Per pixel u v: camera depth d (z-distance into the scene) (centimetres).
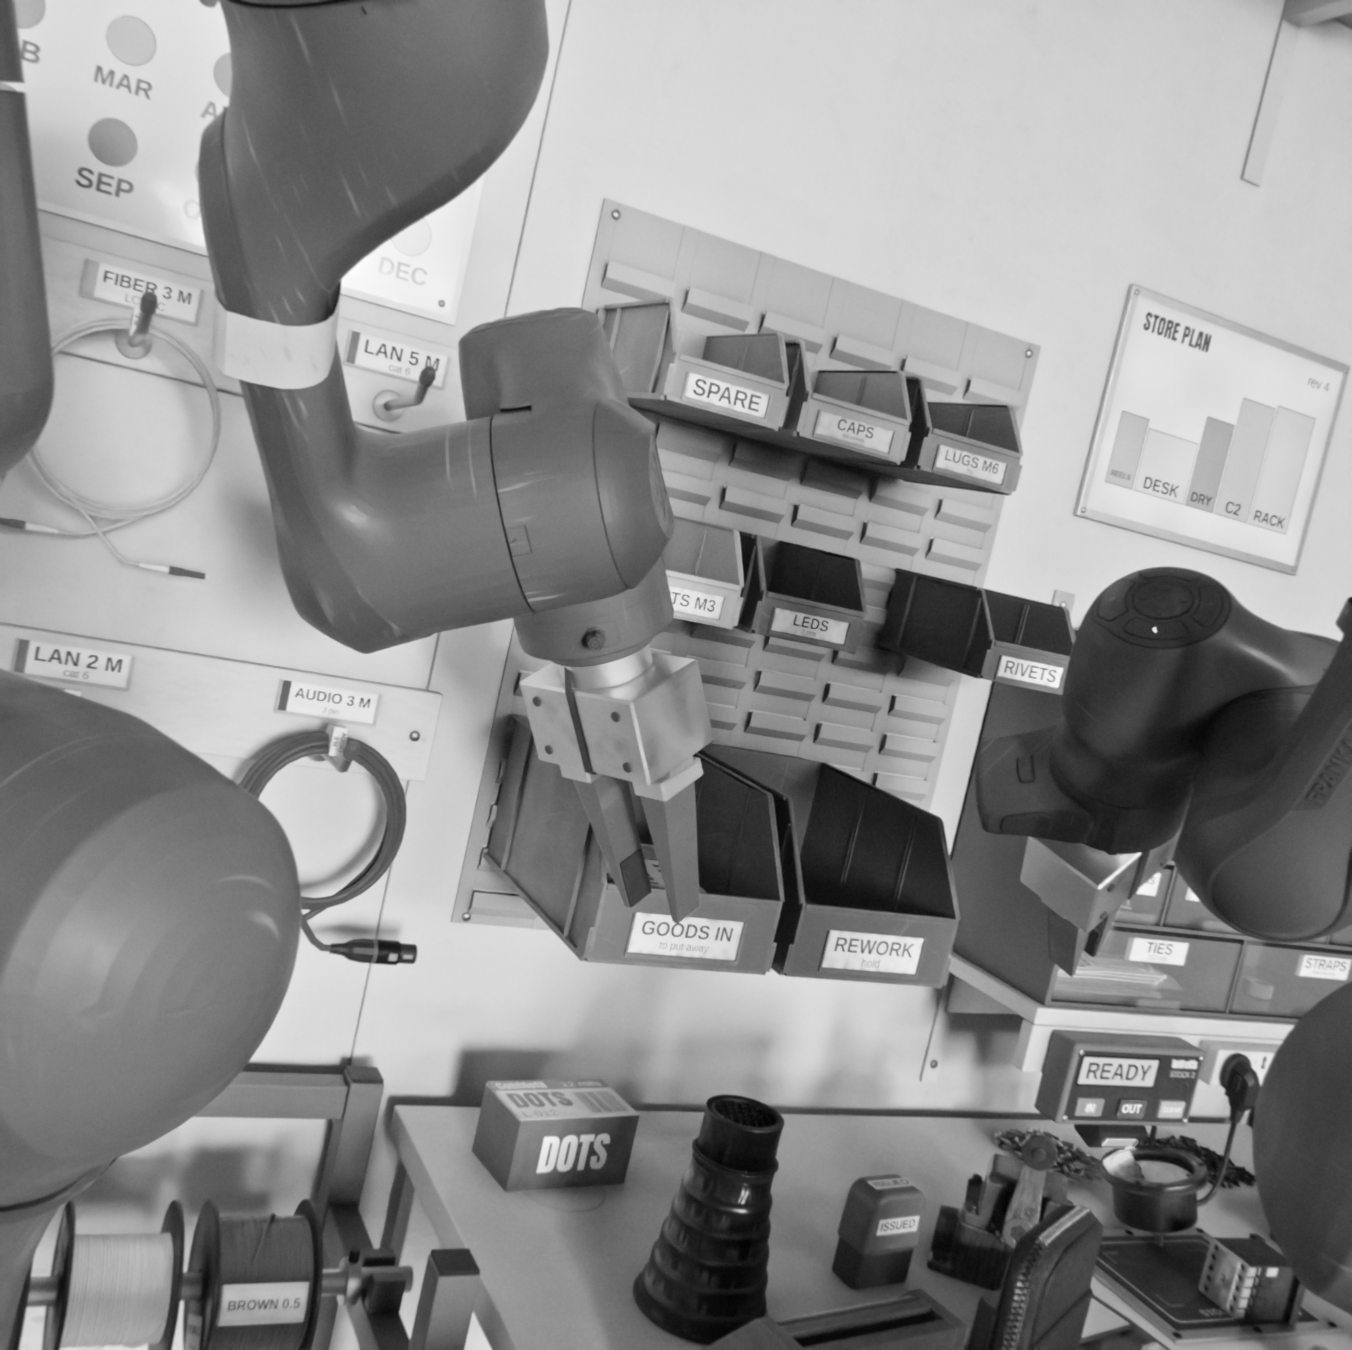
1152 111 132.2
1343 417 149.4
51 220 95.5
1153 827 83.7
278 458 58.3
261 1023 33.8
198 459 102.1
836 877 122.4
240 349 54.2
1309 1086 38.8
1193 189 135.8
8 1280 37.4
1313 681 74.7
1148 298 135.0
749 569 106.2
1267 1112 40.4
